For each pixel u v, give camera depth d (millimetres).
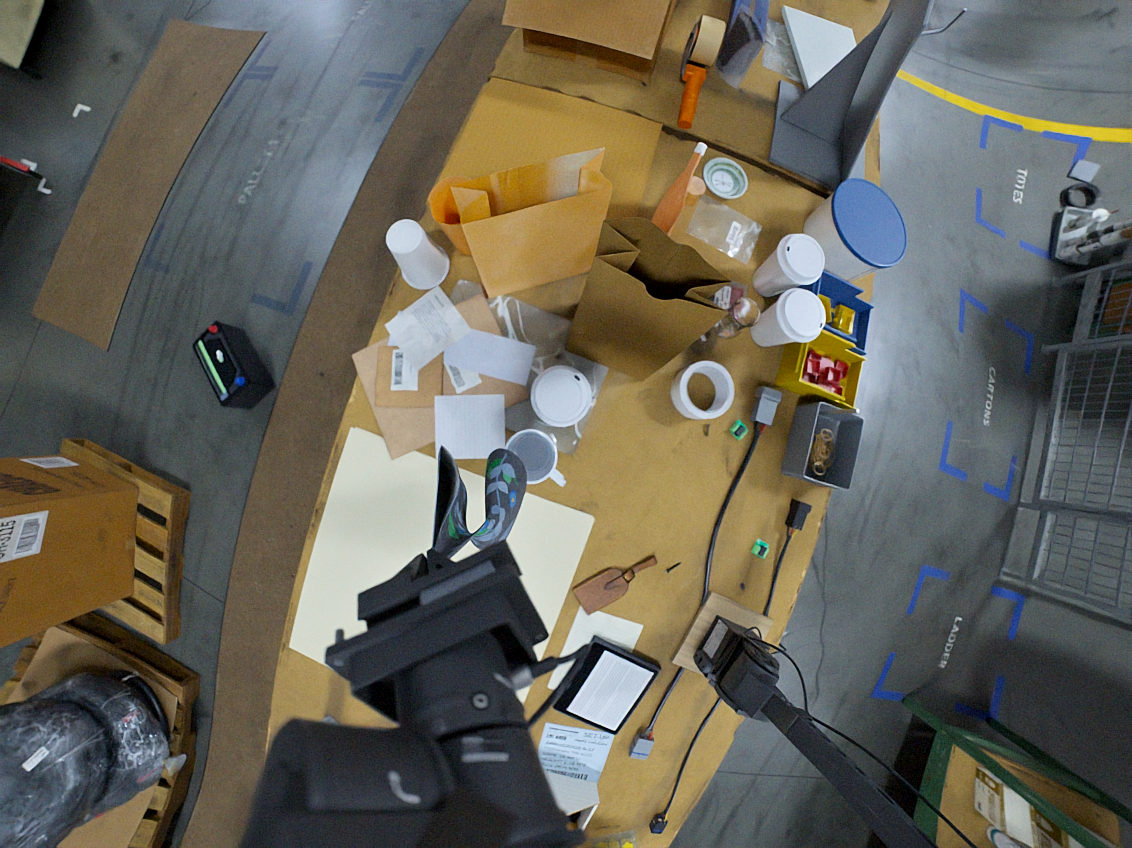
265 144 1664
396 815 78
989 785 1185
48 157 1686
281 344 1594
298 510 1543
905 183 1642
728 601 651
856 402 1567
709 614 650
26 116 1703
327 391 1574
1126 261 1430
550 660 181
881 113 1673
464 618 167
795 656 1496
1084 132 1667
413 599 188
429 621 170
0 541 932
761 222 708
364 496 674
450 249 705
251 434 1569
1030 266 1615
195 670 1493
